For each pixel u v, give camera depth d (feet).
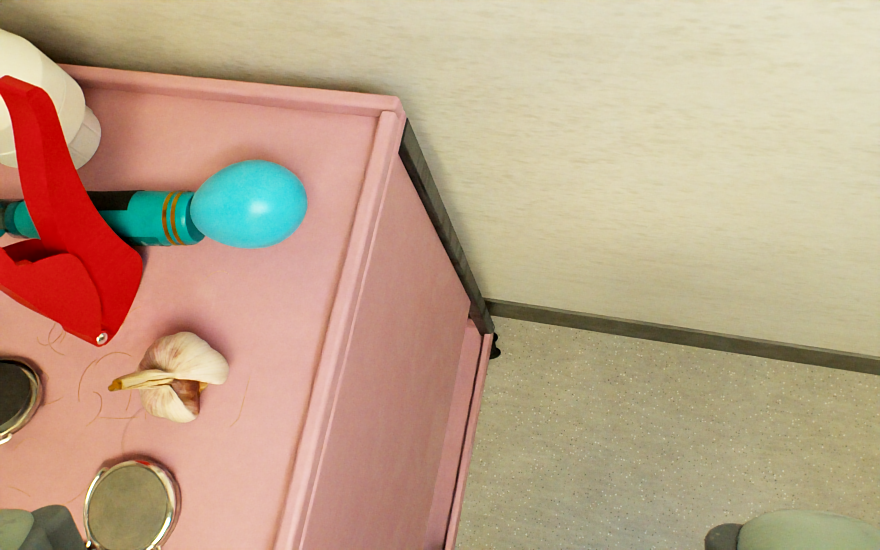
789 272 2.647
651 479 3.879
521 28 1.522
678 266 2.820
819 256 2.441
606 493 3.891
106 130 1.797
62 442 1.566
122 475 1.478
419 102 1.924
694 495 3.824
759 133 1.748
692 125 1.772
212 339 1.587
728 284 2.918
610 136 1.905
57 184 1.318
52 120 1.256
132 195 1.591
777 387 3.925
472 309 3.361
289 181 1.505
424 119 2.015
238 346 1.573
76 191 1.366
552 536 3.866
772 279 2.757
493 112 1.900
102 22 1.834
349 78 1.871
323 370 1.467
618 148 1.962
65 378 1.611
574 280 3.287
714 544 0.185
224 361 1.488
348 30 1.654
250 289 1.609
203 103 1.778
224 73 1.977
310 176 1.672
